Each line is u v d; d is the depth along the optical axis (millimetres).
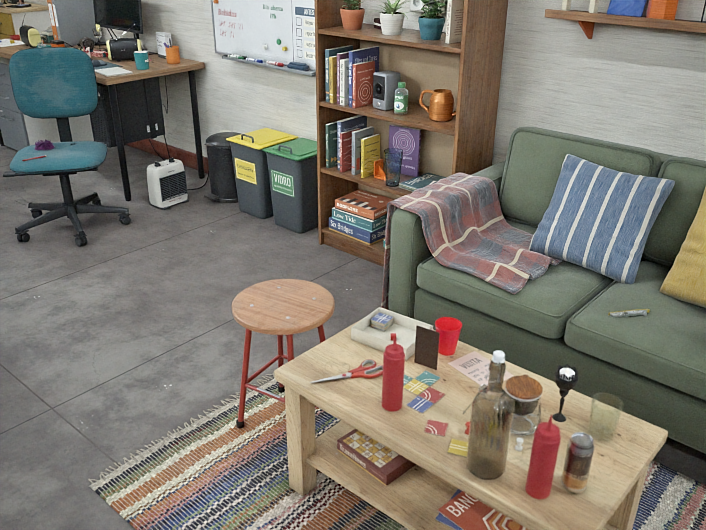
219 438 2295
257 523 1973
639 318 2159
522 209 2755
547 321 2216
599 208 2386
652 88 2595
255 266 3434
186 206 4140
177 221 3936
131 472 2154
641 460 1597
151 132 4300
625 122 2705
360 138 3329
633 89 2642
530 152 2700
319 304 2163
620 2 2531
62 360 2703
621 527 1783
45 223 3904
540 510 1462
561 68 2803
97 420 2383
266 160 3813
